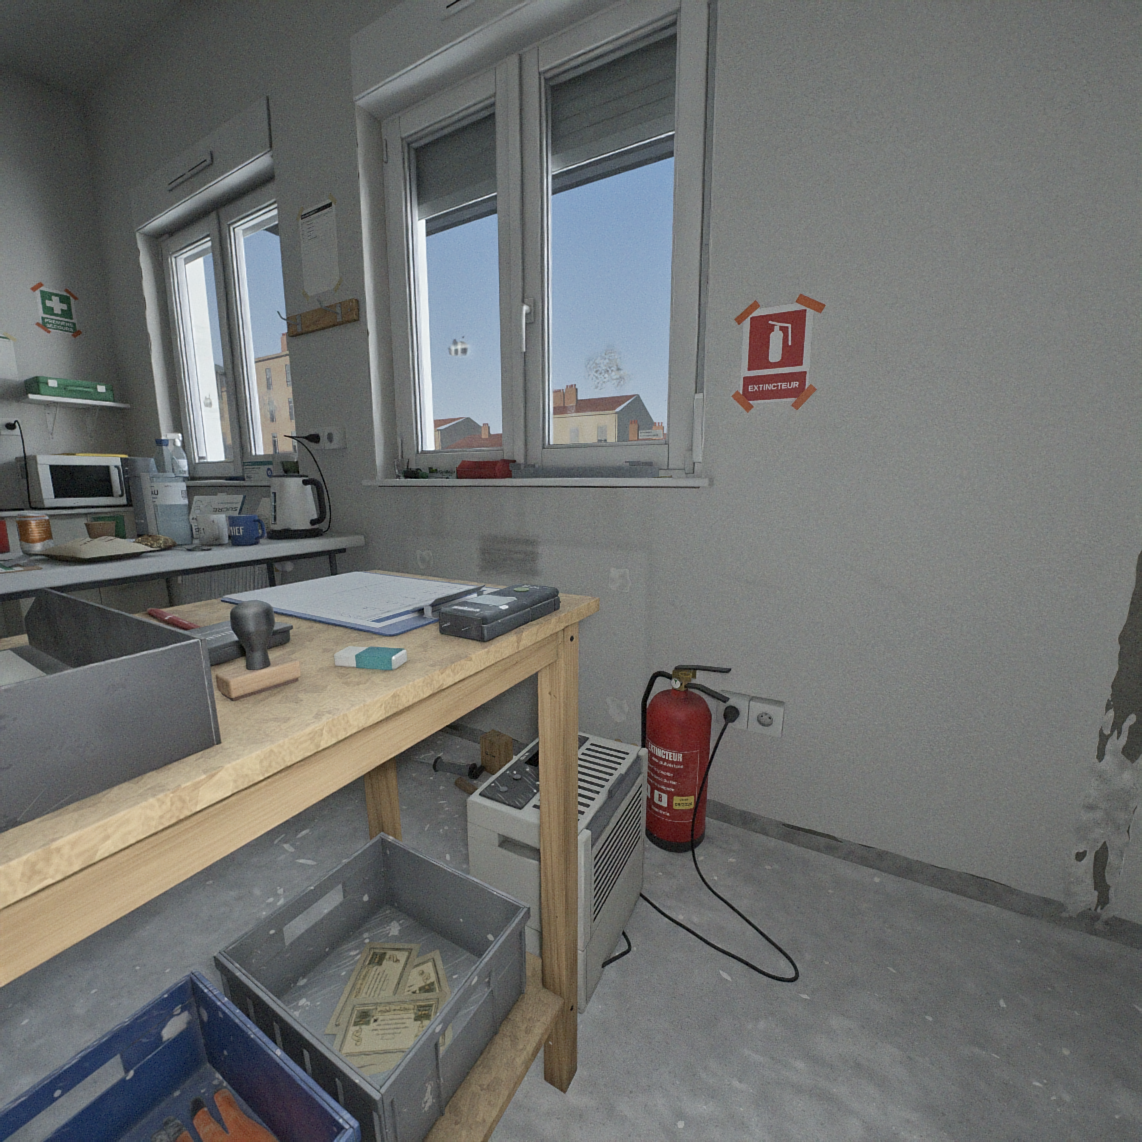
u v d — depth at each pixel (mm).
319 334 1860
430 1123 553
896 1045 809
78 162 2509
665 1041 822
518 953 694
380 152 1705
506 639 482
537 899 854
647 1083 762
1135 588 893
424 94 1572
